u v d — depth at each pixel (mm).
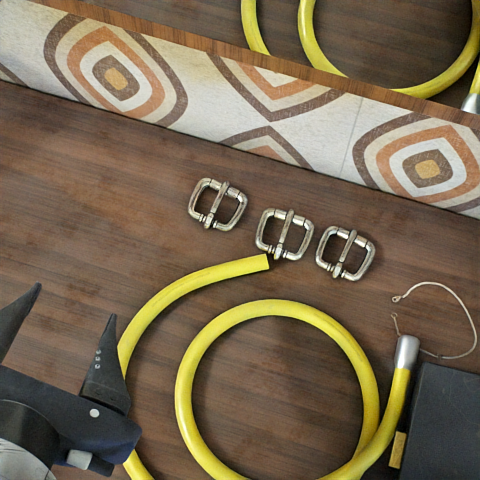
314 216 916
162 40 787
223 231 904
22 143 931
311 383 872
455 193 886
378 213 918
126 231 909
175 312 888
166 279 897
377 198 922
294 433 860
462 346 884
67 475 847
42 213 912
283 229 898
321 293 895
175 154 931
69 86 921
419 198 919
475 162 820
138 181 923
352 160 886
